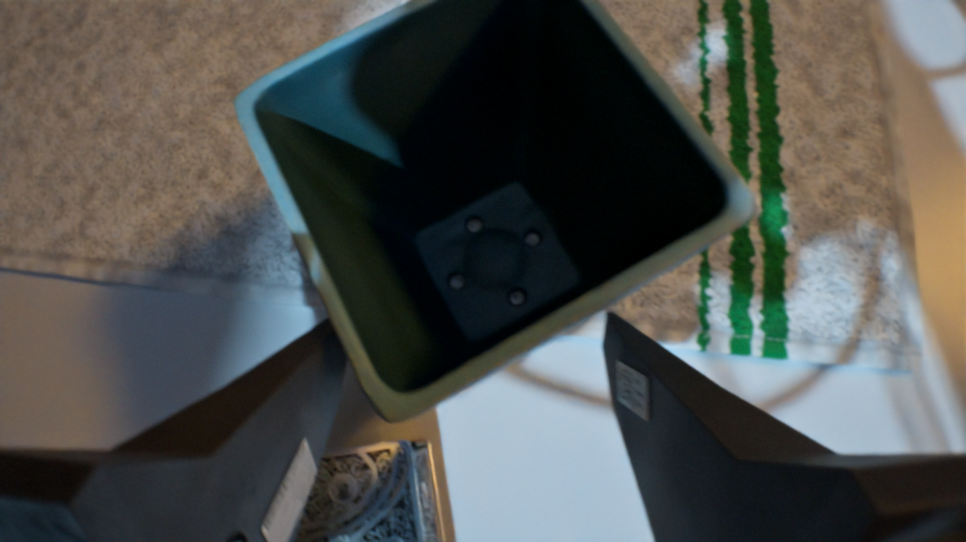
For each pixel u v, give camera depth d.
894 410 0.174
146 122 0.231
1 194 0.229
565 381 0.188
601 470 0.178
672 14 0.222
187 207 0.216
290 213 0.110
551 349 0.191
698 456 0.082
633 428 0.107
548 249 0.193
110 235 0.216
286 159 0.125
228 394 0.086
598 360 0.189
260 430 0.083
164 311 0.208
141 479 0.056
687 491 0.086
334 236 0.129
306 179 0.134
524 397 0.187
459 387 0.098
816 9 0.218
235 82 0.232
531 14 0.142
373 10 0.236
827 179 0.196
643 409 0.101
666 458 0.093
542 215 0.193
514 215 0.198
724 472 0.075
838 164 0.197
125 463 0.054
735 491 0.072
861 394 0.177
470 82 0.157
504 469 0.181
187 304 0.208
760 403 0.179
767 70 0.211
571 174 0.174
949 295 0.183
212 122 0.227
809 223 0.191
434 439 0.186
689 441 0.085
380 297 0.142
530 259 0.192
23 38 0.258
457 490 0.180
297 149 0.139
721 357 0.185
